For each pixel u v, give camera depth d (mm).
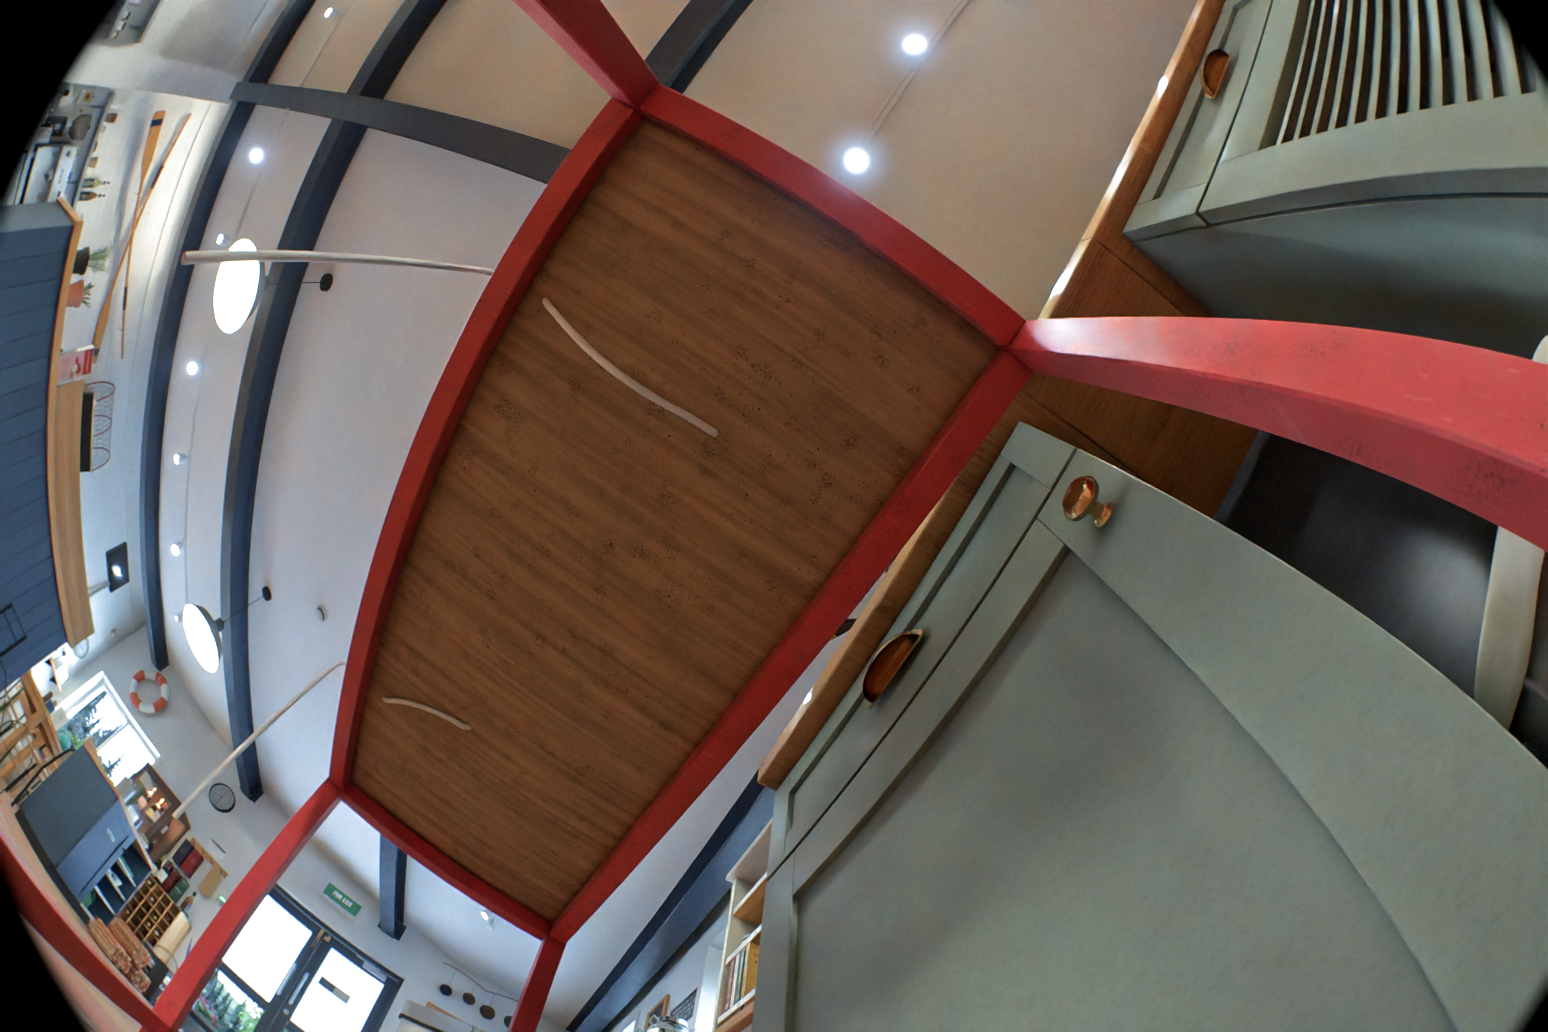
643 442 593
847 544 618
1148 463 679
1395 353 113
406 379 2480
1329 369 144
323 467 2669
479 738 709
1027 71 1849
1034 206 2010
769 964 513
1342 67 213
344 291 2409
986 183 2013
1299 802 165
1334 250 299
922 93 1942
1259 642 224
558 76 2049
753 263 541
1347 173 220
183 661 3529
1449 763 96
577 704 684
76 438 862
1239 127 378
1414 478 117
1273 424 197
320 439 2631
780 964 493
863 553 585
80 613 1034
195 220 2252
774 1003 452
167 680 3453
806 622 607
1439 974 53
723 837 2817
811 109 2012
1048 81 1848
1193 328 246
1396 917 86
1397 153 165
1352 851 122
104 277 1678
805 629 609
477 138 1914
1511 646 113
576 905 757
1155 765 261
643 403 582
